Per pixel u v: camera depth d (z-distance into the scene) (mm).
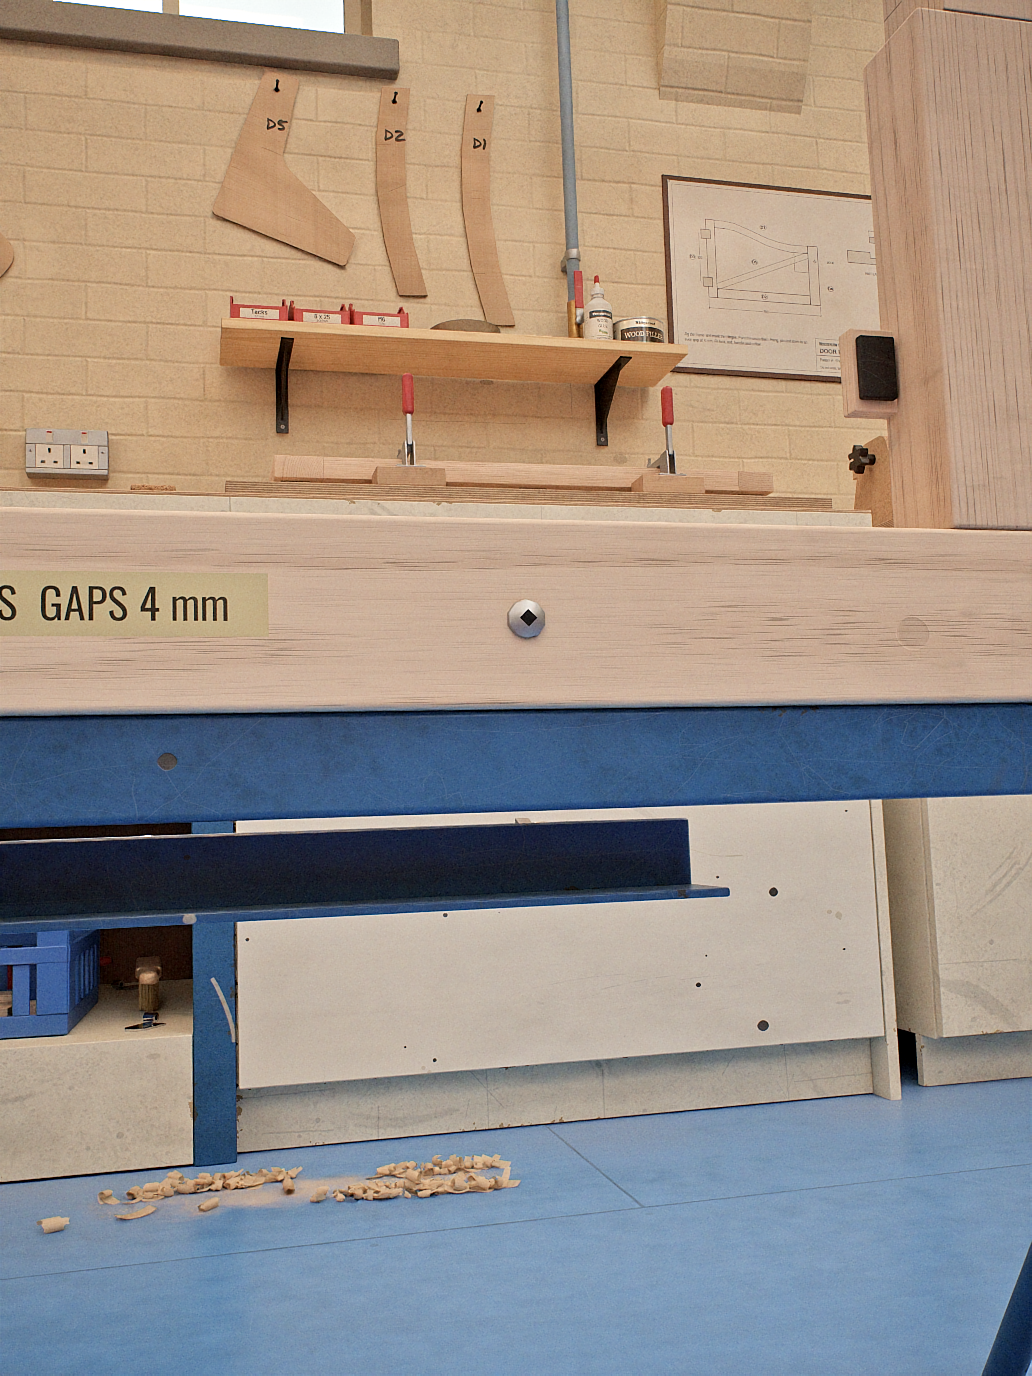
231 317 2326
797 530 535
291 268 2561
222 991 1703
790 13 2813
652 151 2783
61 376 2430
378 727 489
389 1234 1368
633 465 2689
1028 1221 1338
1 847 527
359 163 2620
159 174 2519
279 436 2517
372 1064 1738
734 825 1902
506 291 2665
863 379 589
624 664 510
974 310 568
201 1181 1556
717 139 2824
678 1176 1550
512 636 500
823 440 2803
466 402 2617
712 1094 1898
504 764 499
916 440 582
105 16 2493
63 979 1718
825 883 1926
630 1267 1242
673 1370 1008
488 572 501
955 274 568
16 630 457
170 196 2519
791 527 535
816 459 2794
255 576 479
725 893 557
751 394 2774
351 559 489
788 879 1913
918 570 547
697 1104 1891
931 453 570
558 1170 1595
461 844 572
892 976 1935
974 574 553
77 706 459
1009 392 568
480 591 499
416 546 495
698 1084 1895
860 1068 1959
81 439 2384
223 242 2534
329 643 483
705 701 517
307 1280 1238
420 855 568
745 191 2819
